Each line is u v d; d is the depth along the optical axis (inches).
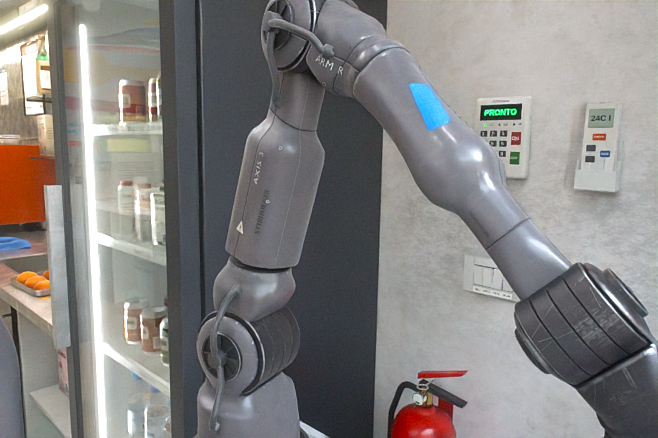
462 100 43.53
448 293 46.24
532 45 39.04
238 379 18.38
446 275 46.21
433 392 43.29
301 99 16.48
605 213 36.56
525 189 40.44
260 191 17.08
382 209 50.64
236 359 18.17
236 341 18.19
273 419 19.26
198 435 19.62
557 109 38.20
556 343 9.67
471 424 45.82
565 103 37.76
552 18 37.85
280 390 20.25
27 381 70.71
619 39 34.95
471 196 11.37
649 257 34.89
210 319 19.01
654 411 9.27
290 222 17.46
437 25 44.54
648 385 9.32
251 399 18.86
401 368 50.81
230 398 18.92
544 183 39.36
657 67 33.57
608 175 35.03
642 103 34.35
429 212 46.86
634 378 9.48
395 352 51.15
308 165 16.93
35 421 72.07
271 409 19.41
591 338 9.40
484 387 44.57
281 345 19.10
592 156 35.75
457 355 46.18
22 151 105.25
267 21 15.45
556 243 39.15
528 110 38.89
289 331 19.69
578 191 37.69
